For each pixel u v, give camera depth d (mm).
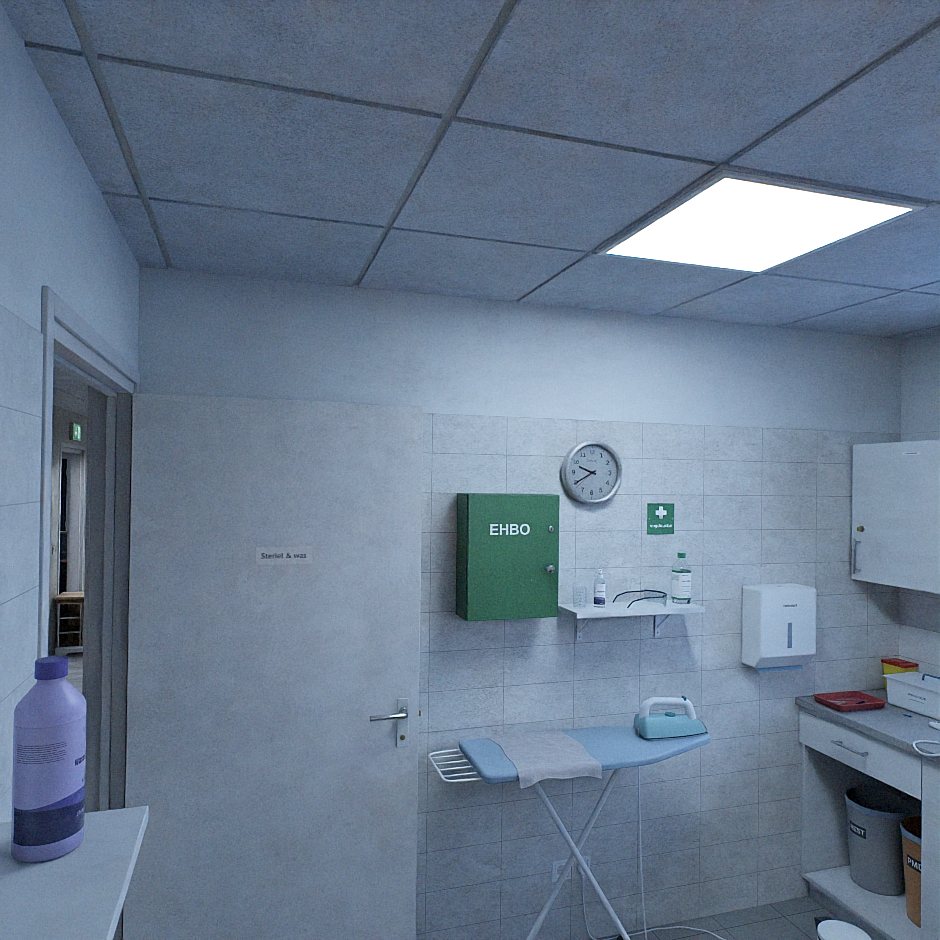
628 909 2873
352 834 2390
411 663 2454
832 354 3206
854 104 1284
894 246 2044
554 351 2793
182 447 2235
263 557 2305
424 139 1440
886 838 2938
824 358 3192
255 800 2297
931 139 1410
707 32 1086
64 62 1190
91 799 2228
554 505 2616
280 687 2322
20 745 877
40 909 784
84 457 8351
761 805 3070
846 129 1375
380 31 1096
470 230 1960
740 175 1570
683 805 2952
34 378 1204
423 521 2623
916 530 2897
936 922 2491
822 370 3189
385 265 2295
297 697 2338
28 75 1172
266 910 2306
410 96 1281
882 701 2999
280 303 2480
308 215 1865
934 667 3133
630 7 1032
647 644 2904
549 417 2786
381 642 2423
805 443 3149
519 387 2748
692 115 1332
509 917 2718
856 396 3246
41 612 1259
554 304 2768
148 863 2200
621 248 2067
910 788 2597
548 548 2608
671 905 2933
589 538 2827
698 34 1091
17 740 880
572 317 2817
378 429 2422
